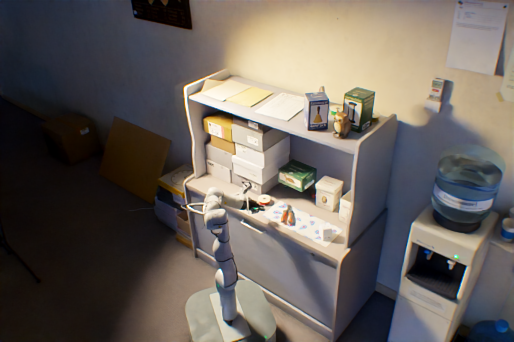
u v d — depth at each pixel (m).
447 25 1.935
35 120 5.435
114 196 4.027
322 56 2.428
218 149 2.834
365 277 2.705
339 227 2.502
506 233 1.961
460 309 2.214
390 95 2.270
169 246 3.437
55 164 4.544
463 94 2.028
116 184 4.188
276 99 2.542
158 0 3.055
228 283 2.277
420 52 2.070
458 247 1.992
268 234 2.628
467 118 2.067
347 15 2.223
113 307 2.970
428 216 2.136
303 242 2.414
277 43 2.588
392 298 2.915
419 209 2.474
